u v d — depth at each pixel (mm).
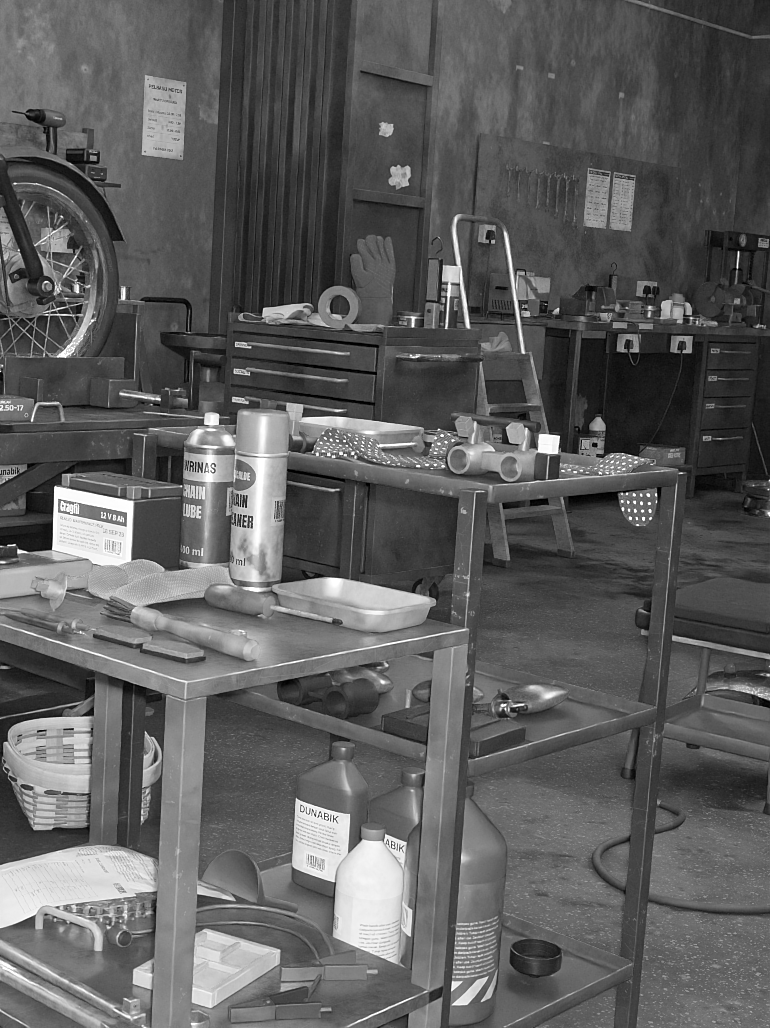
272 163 6442
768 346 9569
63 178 3711
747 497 8070
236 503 1935
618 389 8788
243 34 6497
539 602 5445
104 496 2027
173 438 2178
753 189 9563
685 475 2142
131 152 6252
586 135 8436
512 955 2186
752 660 4773
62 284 5960
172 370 6566
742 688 4132
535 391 6389
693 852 3089
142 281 6384
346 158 6179
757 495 7996
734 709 3725
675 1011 2397
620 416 8792
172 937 1541
